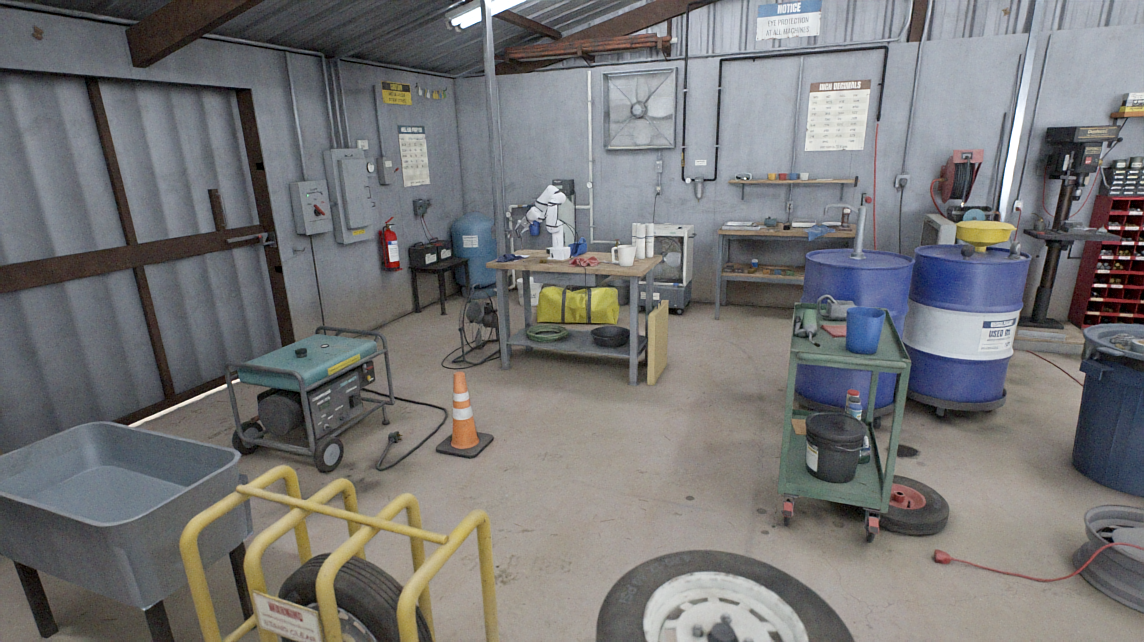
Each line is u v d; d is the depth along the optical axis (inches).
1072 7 183.44
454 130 267.14
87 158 137.87
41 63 122.56
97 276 141.95
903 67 200.67
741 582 52.37
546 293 225.42
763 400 155.80
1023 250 202.95
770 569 53.25
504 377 176.73
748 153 226.59
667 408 152.92
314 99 190.52
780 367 177.71
